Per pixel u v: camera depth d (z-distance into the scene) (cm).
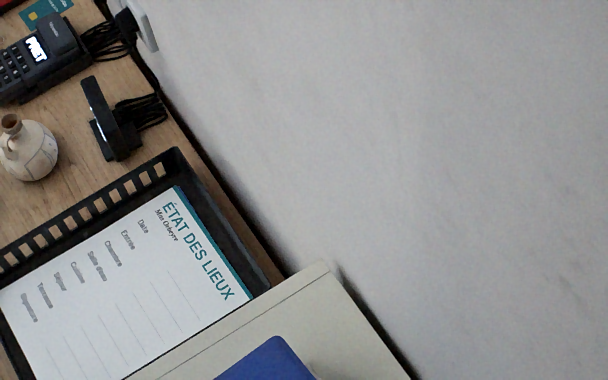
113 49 139.9
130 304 117.4
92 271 120.2
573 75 34.0
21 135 122.5
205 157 136.7
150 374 86.1
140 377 86.1
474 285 57.7
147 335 115.1
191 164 128.2
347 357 85.4
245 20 73.2
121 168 128.9
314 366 85.3
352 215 76.2
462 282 59.6
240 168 113.8
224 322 88.2
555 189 40.5
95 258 121.1
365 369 84.7
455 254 57.9
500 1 36.0
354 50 54.4
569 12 31.9
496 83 40.2
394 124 55.2
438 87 46.3
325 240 91.3
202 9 85.1
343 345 86.1
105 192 120.7
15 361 115.0
